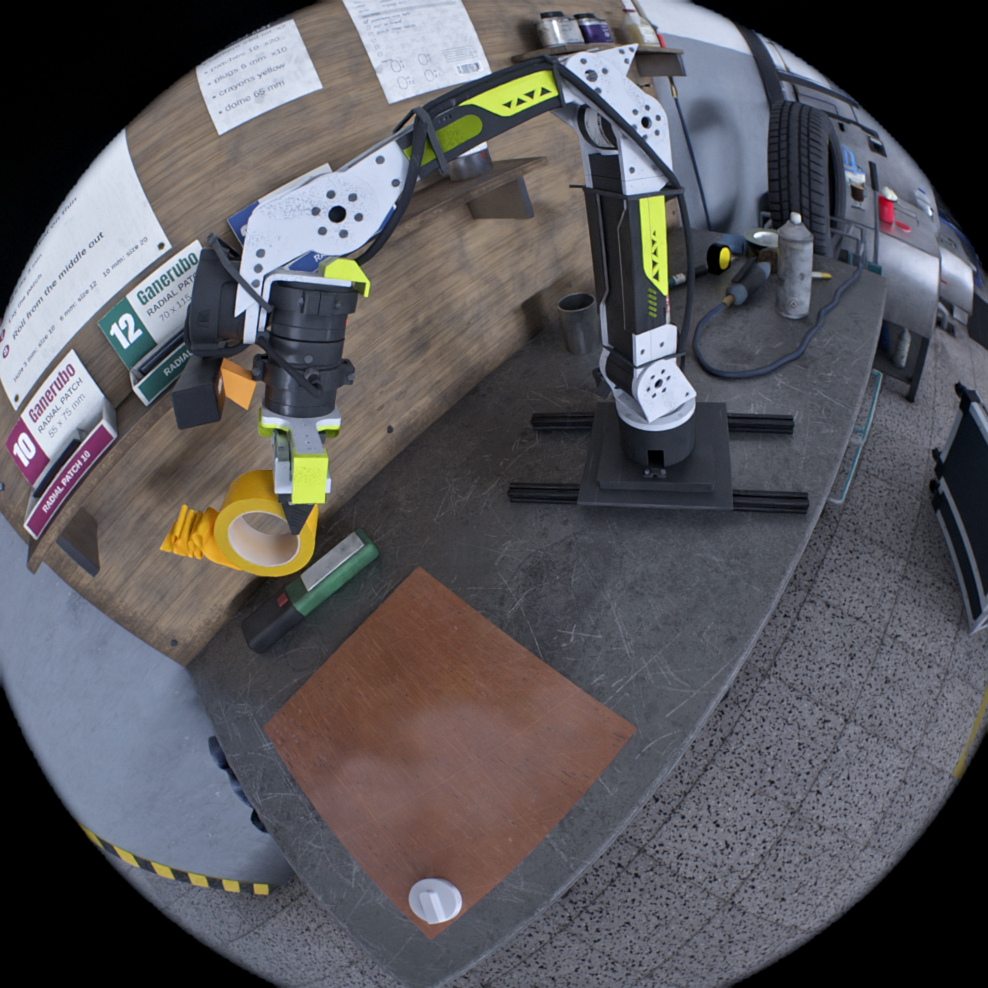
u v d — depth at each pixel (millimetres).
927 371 1607
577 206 808
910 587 1119
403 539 646
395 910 338
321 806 428
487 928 313
